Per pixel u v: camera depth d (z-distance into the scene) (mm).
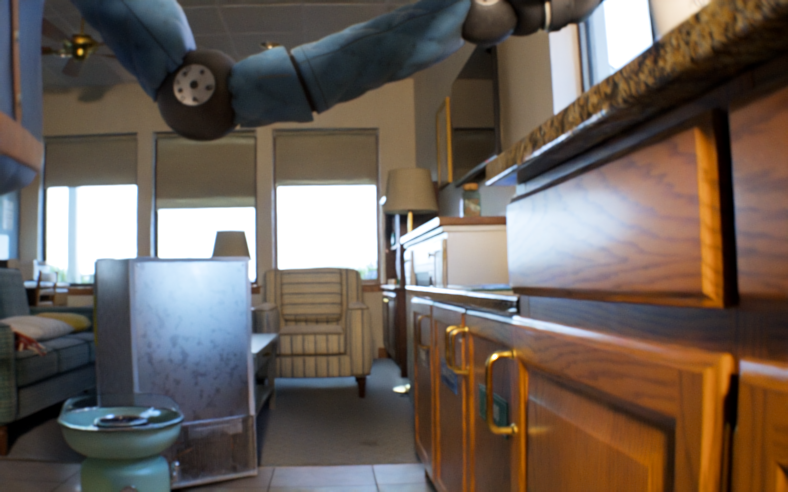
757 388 346
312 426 3649
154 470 2054
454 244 3007
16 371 2925
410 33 676
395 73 694
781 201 326
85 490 2001
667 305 499
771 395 333
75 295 6667
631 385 516
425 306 2294
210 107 659
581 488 621
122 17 657
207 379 2535
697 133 414
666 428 472
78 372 3768
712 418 402
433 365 2128
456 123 4244
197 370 2512
